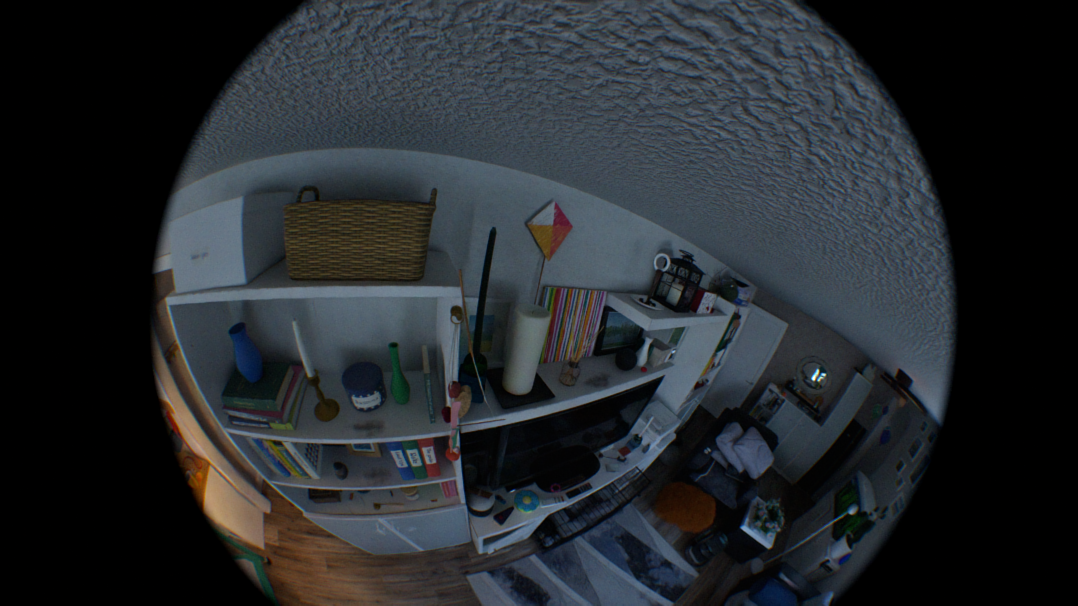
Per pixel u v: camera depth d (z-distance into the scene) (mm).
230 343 195
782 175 117
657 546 1248
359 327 507
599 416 1087
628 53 72
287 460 273
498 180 555
